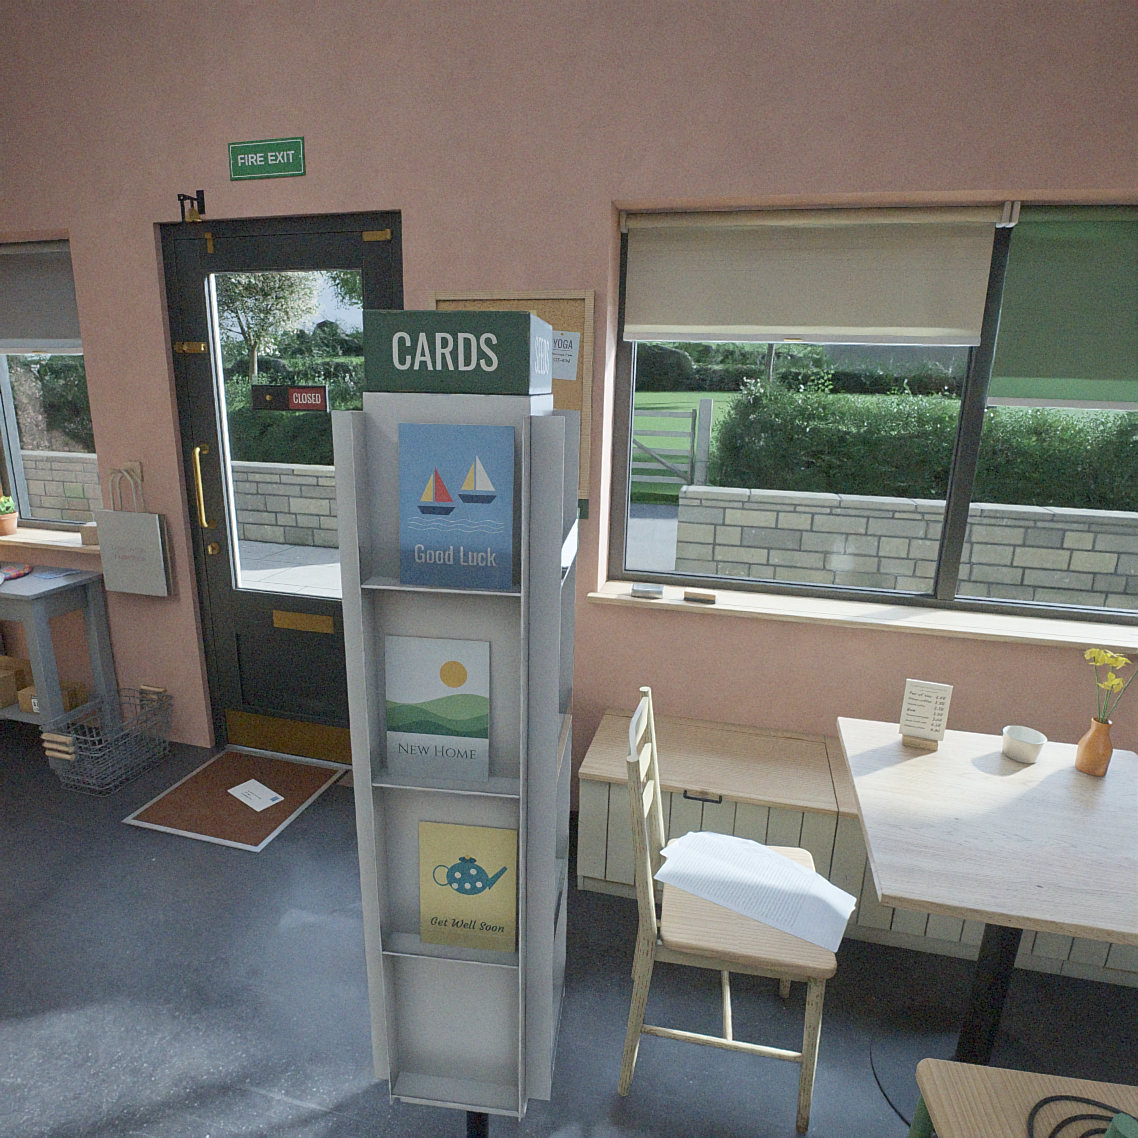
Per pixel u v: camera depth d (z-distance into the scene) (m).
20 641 3.205
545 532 0.774
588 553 2.424
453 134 2.204
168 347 2.660
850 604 2.374
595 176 2.132
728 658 2.389
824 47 1.907
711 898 1.593
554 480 0.759
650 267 2.305
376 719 0.842
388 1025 0.934
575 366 2.267
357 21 2.192
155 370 2.679
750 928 1.505
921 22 1.838
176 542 2.845
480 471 0.746
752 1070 1.658
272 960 1.946
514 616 0.802
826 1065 1.672
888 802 1.469
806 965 1.409
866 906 2.009
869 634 2.255
